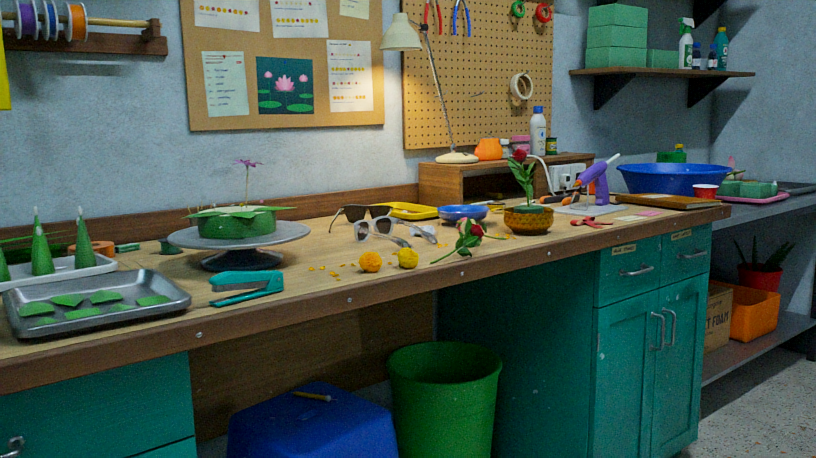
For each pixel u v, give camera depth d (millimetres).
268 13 1665
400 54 1955
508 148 2087
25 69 1357
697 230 1919
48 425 875
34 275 1167
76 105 1426
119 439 937
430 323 2152
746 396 2562
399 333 2073
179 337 922
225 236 1205
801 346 2990
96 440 917
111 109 1472
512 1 2189
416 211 1873
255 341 1755
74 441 899
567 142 2508
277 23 1684
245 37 1635
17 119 1360
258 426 1368
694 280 1949
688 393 2035
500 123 2232
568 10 2408
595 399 1700
